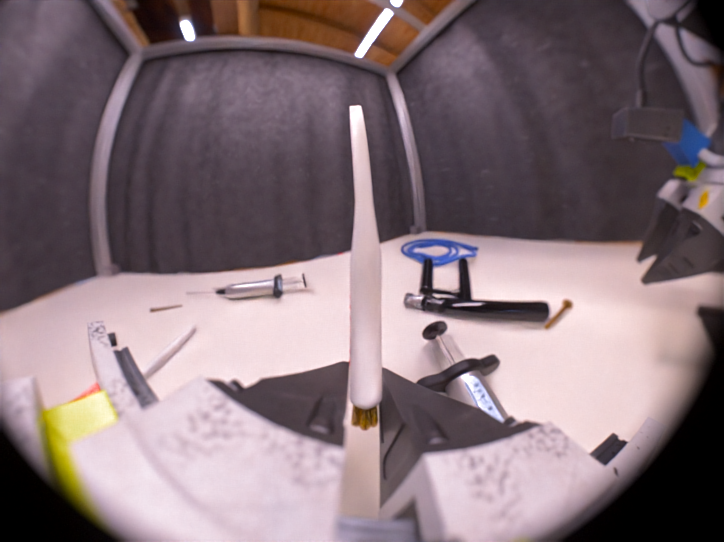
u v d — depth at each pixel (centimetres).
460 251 33.2
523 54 15.5
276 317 18.5
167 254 27.8
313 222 48.7
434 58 43.5
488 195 37.1
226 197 37.6
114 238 18.7
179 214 31.7
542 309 6.0
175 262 29.0
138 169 24.5
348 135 55.6
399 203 63.6
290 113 48.5
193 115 34.3
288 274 35.2
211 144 36.3
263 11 64.6
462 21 25.6
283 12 71.6
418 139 63.0
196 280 27.0
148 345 6.1
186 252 31.3
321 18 86.5
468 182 43.8
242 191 40.6
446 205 54.0
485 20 19.2
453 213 51.0
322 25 87.3
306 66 50.7
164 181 29.0
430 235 54.9
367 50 125.9
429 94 52.3
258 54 43.1
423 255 33.5
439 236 51.0
